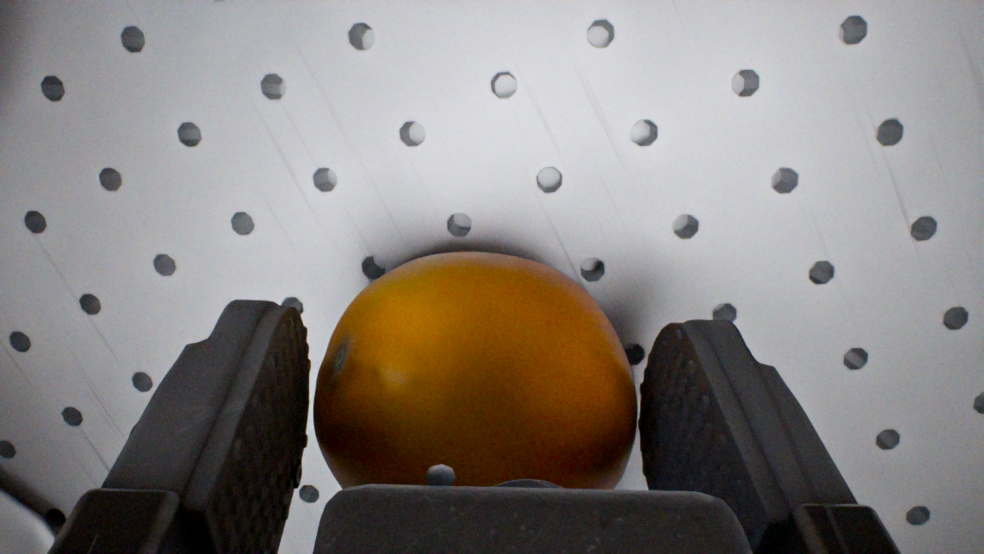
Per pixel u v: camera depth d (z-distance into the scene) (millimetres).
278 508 110
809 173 157
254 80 160
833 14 147
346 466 118
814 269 173
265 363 100
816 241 161
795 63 151
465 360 110
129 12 158
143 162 167
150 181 169
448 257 132
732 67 152
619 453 126
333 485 189
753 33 150
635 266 166
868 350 167
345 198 166
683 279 166
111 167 168
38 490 196
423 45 155
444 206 165
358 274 171
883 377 169
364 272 172
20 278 178
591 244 165
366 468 114
